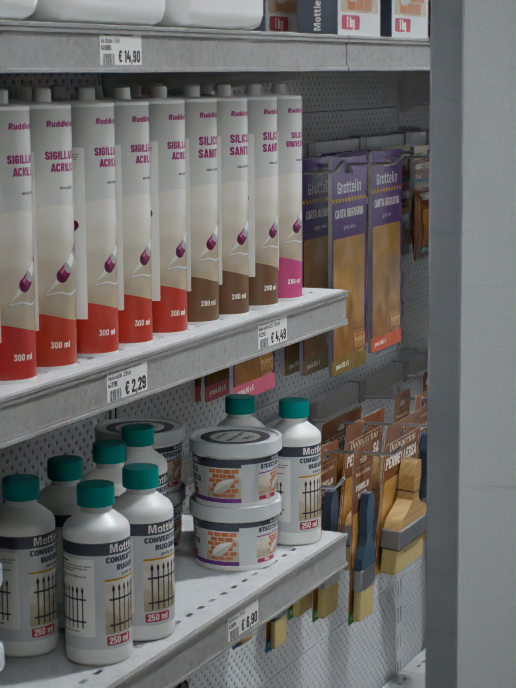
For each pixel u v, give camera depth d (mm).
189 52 1529
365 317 2288
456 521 963
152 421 1905
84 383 1396
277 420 2391
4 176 1312
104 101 1449
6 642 1538
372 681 2939
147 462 1743
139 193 1501
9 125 1308
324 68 1805
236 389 2038
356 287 2252
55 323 1394
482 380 946
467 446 955
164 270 1568
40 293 1388
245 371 2058
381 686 2982
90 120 1432
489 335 940
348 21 1916
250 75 1908
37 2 1369
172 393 2199
